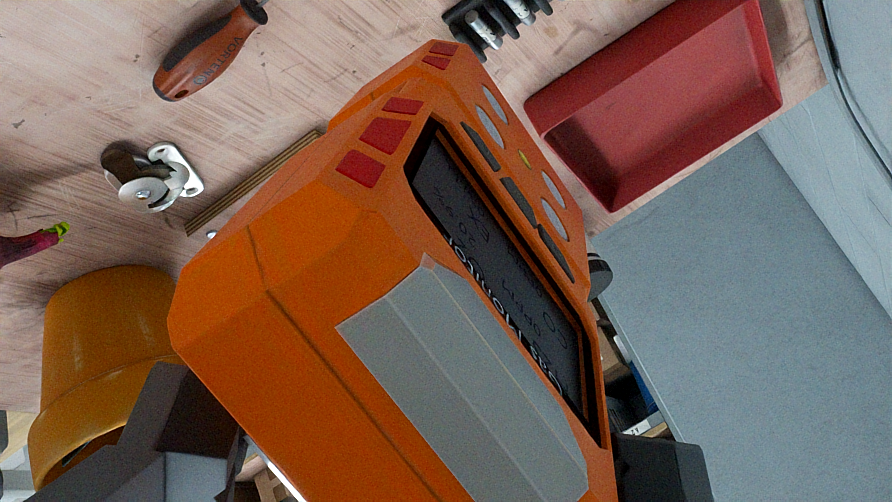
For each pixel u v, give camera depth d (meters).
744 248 2.357
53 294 0.619
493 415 0.108
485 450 0.109
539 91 0.677
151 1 0.455
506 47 0.617
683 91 0.771
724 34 0.724
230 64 0.516
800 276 2.278
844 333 2.197
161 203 0.578
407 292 0.104
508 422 0.109
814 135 1.359
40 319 0.636
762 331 2.277
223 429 0.123
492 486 0.111
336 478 0.112
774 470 2.171
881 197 1.138
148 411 0.122
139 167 0.545
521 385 0.111
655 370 2.360
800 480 2.142
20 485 2.015
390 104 0.146
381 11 0.535
